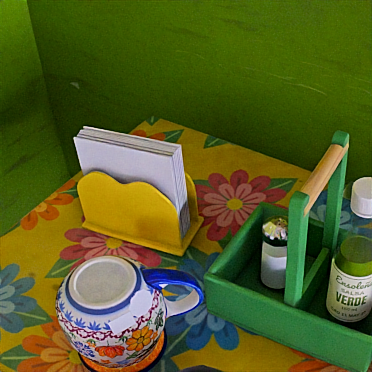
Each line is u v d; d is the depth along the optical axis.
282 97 0.838
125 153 0.608
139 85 1.025
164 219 0.631
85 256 0.664
